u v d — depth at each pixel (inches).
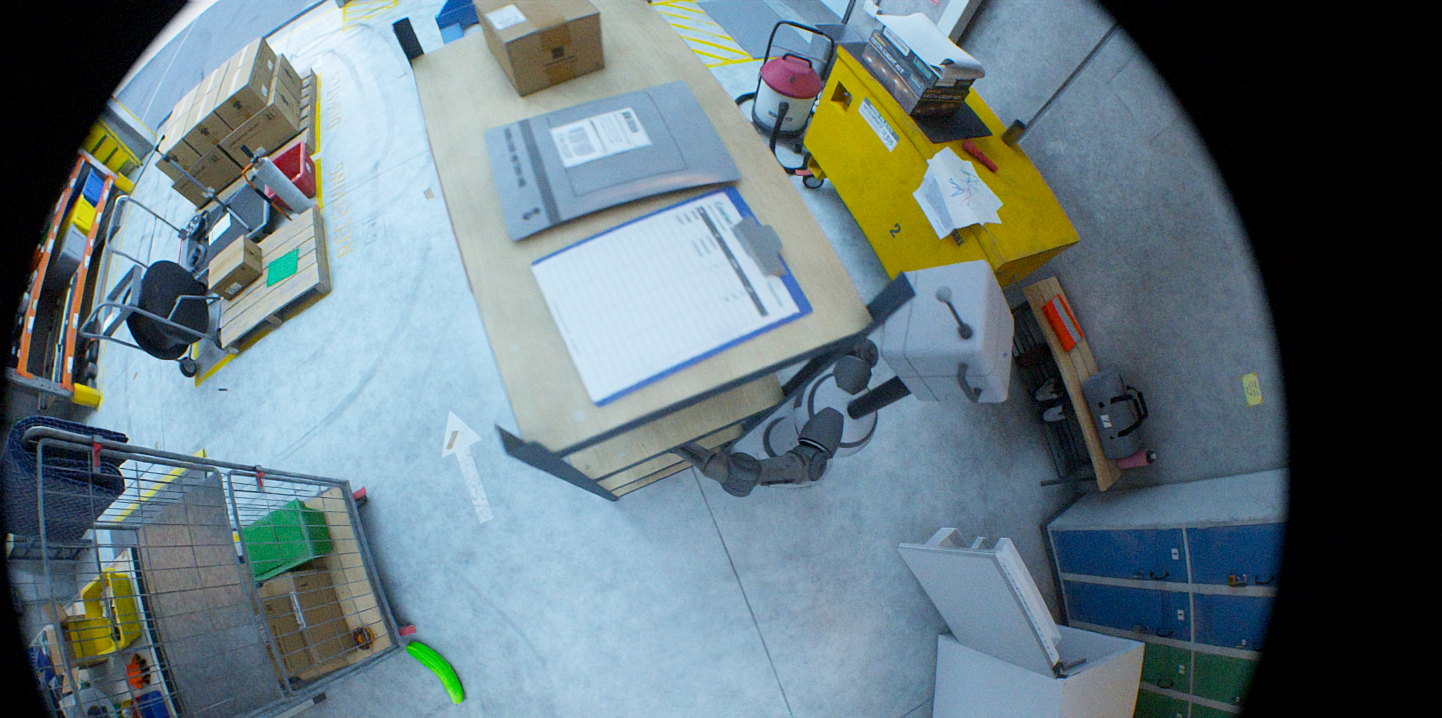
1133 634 51.58
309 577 62.20
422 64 24.74
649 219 22.57
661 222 22.55
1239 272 23.79
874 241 70.51
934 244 57.18
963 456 77.60
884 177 59.94
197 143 63.52
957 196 47.12
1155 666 45.48
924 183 51.46
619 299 22.02
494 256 22.52
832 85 58.12
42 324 65.23
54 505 20.56
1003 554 45.61
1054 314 62.59
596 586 75.21
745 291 22.08
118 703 36.67
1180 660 39.24
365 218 83.88
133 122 75.13
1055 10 29.97
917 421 78.36
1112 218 45.71
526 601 74.90
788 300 22.04
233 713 38.48
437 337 80.29
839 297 22.23
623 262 22.26
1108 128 36.64
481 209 22.89
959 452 77.69
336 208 84.48
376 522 76.37
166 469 77.55
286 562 60.42
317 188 85.45
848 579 75.16
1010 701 51.26
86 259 71.33
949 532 62.50
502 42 19.72
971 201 46.43
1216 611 31.73
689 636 74.22
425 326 80.58
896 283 19.08
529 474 77.34
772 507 76.64
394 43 92.30
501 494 76.96
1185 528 38.64
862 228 71.89
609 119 21.62
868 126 56.66
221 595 40.23
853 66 50.87
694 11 92.03
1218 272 28.25
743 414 38.35
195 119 59.07
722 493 76.93
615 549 75.91
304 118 84.55
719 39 90.26
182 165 65.42
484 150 23.44
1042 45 37.96
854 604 74.64
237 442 78.20
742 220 22.15
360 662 55.31
